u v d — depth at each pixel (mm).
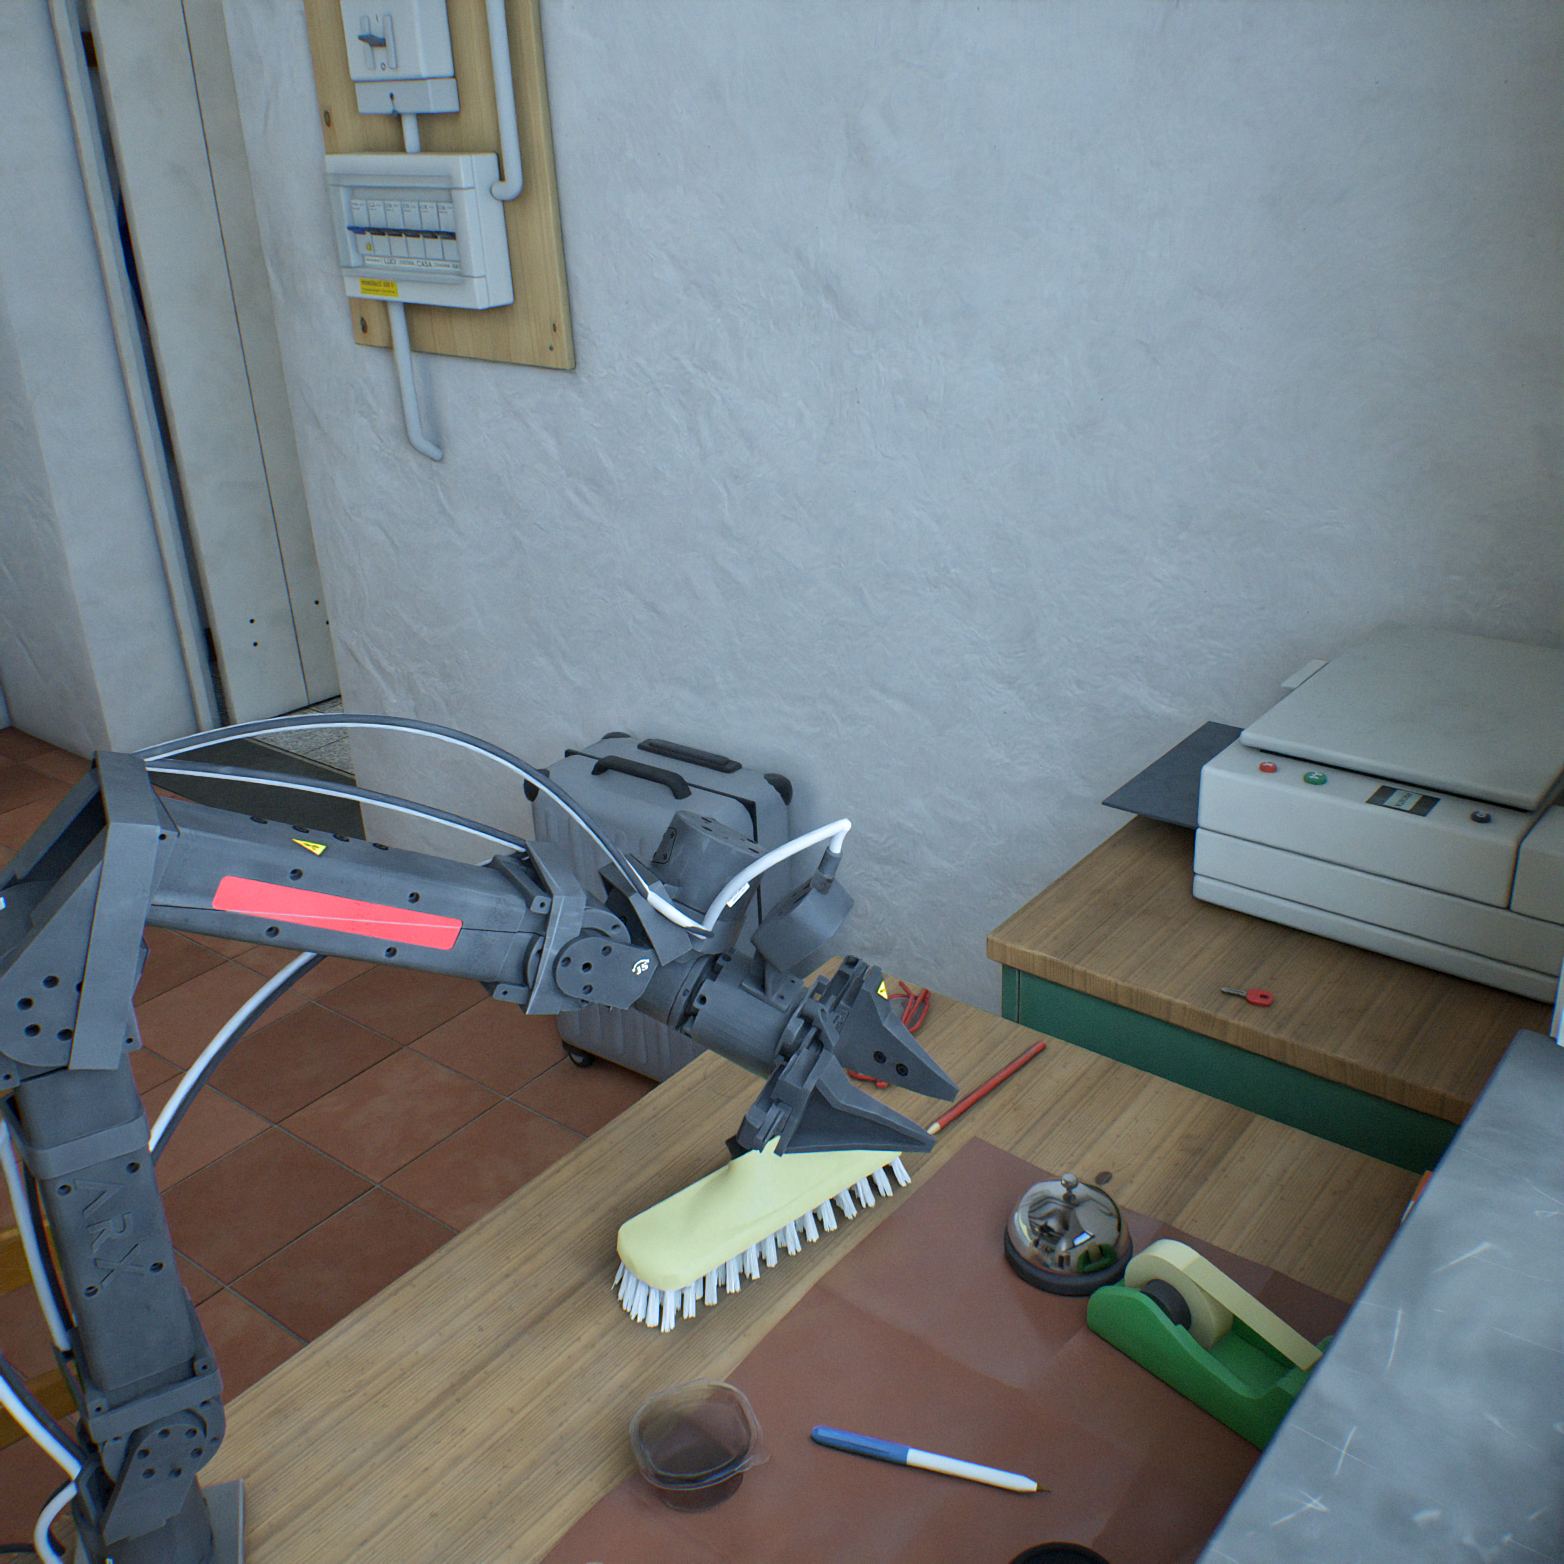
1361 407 1638
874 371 1999
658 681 2455
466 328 2410
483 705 2755
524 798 2777
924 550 2047
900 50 1823
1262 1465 567
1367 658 1494
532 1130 2401
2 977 661
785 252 2019
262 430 3764
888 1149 858
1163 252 1711
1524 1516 543
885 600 2116
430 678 2823
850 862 2331
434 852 3014
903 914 2300
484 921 796
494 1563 852
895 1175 1131
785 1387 956
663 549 2345
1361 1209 1086
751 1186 1039
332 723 752
